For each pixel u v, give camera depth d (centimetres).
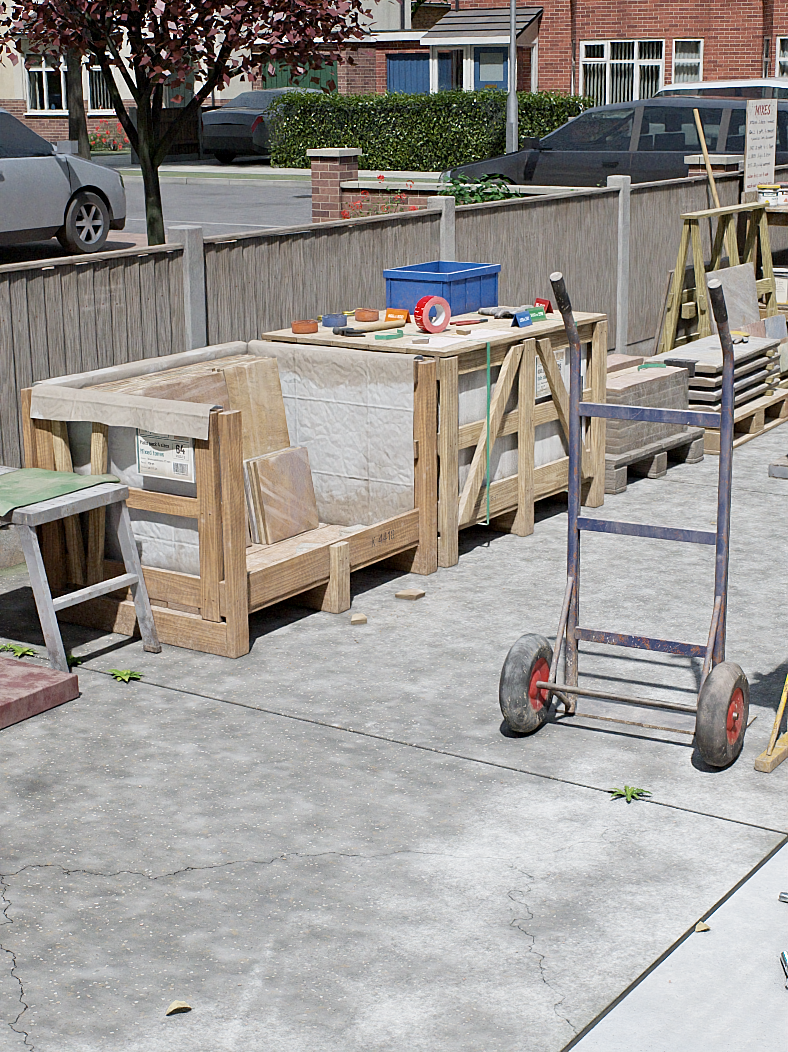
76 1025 319.8
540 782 427.0
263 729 463.5
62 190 1643.0
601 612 560.8
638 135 1772.1
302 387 617.4
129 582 519.3
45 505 496.3
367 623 552.0
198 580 524.6
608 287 977.7
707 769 433.9
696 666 509.0
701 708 424.2
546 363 649.3
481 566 614.5
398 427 598.2
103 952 346.3
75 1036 316.1
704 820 404.4
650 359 800.4
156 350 669.5
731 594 578.6
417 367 591.4
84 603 549.7
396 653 523.2
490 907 363.3
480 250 858.0
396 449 600.5
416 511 598.4
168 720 470.7
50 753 448.6
